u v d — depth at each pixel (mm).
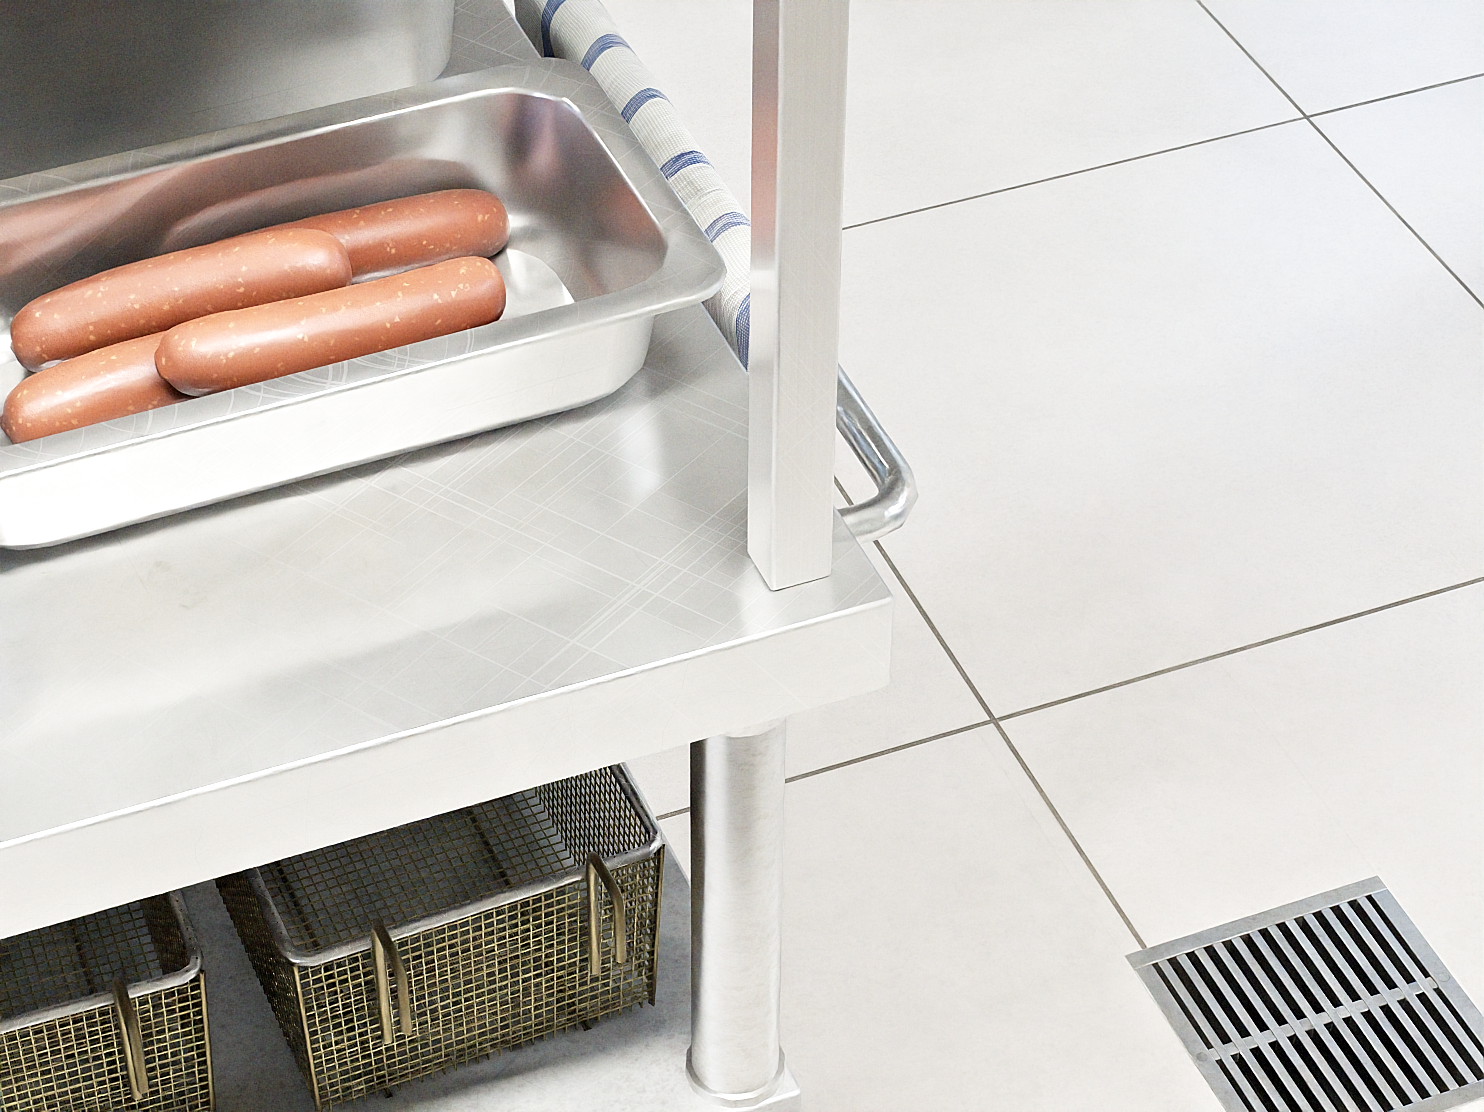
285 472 1271
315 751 1180
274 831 1192
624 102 1532
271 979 1446
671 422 1316
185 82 1418
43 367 1319
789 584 1243
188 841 1178
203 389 1272
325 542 1262
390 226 1355
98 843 1162
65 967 1500
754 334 1183
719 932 1375
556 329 1255
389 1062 1455
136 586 1243
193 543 1261
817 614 1235
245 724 1190
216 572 1249
